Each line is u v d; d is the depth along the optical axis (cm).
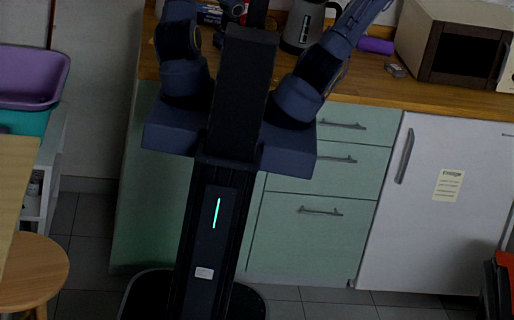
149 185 254.4
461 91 275.7
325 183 265.9
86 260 277.5
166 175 254.2
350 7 210.2
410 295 297.1
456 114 261.1
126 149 261.9
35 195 264.0
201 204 186.0
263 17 188.4
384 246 280.4
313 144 196.5
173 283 193.7
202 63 201.9
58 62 279.9
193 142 190.6
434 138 267.0
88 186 315.6
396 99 256.3
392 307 288.1
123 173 253.8
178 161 253.0
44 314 205.2
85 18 290.5
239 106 178.9
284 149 191.1
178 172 254.5
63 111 283.9
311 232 272.4
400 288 288.8
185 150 191.3
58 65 279.8
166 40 196.9
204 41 269.9
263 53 174.5
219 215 186.7
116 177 317.2
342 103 255.6
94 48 295.4
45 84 282.0
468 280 293.1
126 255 262.8
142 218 258.6
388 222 276.8
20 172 198.2
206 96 201.7
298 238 272.4
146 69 237.7
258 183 261.3
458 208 279.8
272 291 282.5
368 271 283.3
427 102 259.4
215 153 183.1
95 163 313.2
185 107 199.9
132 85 303.6
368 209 272.9
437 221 280.3
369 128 260.8
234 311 233.7
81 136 307.8
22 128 245.5
